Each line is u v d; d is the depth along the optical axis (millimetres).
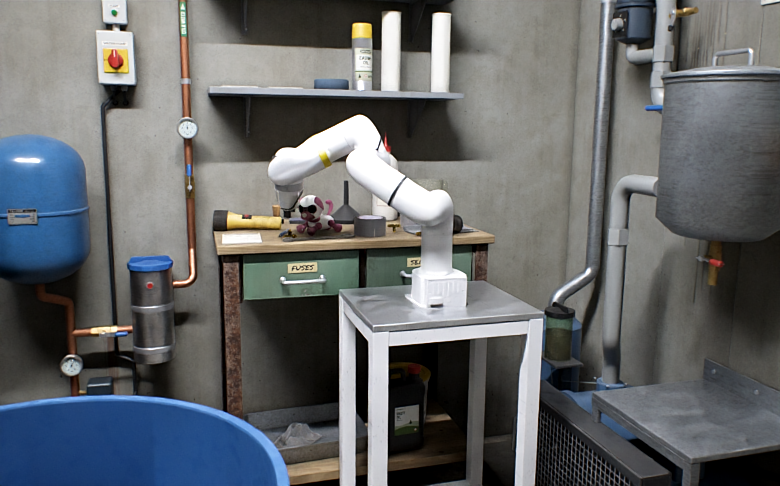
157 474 1044
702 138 1466
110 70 1976
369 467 1594
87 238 1935
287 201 1812
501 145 2459
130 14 2040
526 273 2574
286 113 2220
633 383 2237
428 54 2326
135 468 1048
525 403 1671
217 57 2130
